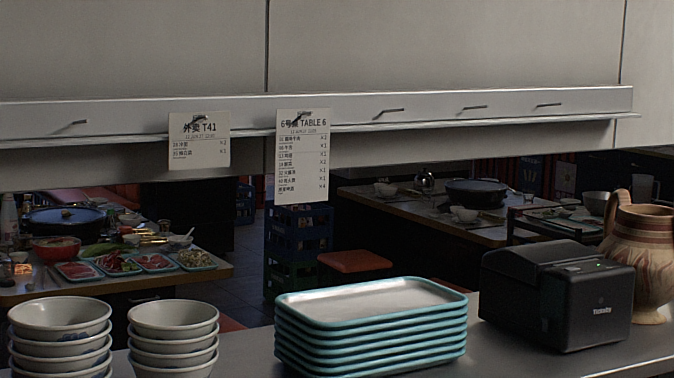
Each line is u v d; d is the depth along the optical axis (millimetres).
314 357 1241
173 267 3854
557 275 1393
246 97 1128
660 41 1522
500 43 1353
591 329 1412
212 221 6912
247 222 8031
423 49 1285
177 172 1132
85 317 1129
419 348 1315
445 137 1331
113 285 3695
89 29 1049
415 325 1306
